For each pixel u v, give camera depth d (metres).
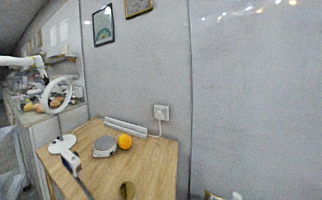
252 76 0.369
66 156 0.348
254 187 0.383
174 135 0.578
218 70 0.432
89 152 0.530
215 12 0.416
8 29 2.211
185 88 0.526
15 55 3.603
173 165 0.417
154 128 0.649
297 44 0.297
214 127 0.456
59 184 0.368
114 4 0.739
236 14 0.378
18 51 3.157
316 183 0.291
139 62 0.670
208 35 0.440
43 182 0.667
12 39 2.839
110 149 0.498
